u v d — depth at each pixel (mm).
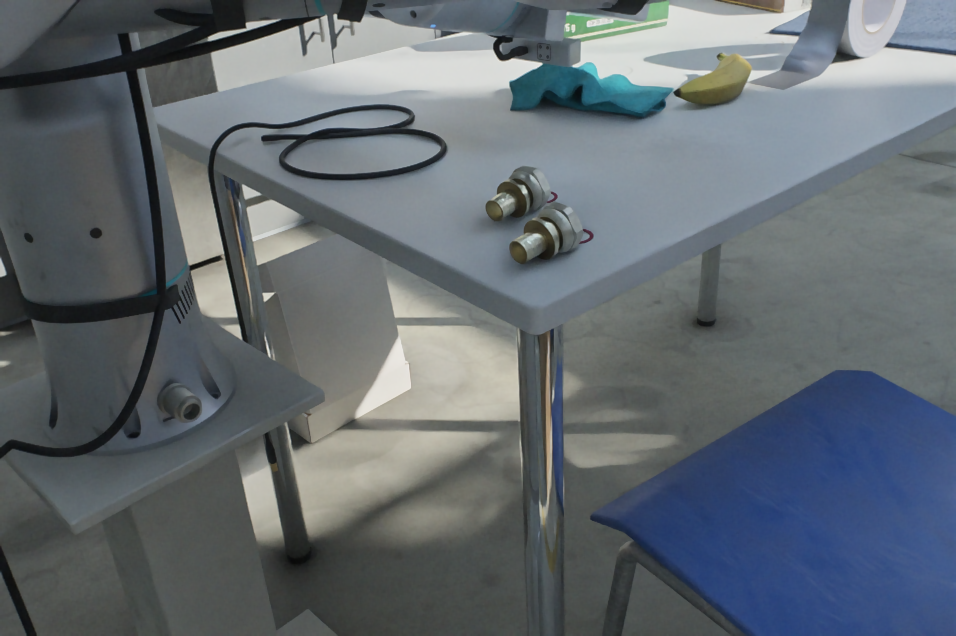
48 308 679
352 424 1809
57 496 683
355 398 1803
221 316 2221
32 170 626
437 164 927
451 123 1040
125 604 1429
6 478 1717
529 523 869
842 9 1123
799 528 882
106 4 531
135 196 665
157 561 798
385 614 1383
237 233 1199
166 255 703
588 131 992
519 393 807
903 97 1036
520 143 969
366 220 813
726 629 819
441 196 852
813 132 952
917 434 996
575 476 1637
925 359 1905
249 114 1111
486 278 704
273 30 598
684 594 852
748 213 802
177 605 830
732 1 1506
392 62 1294
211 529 829
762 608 803
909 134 953
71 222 647
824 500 913
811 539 870
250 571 880
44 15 521
